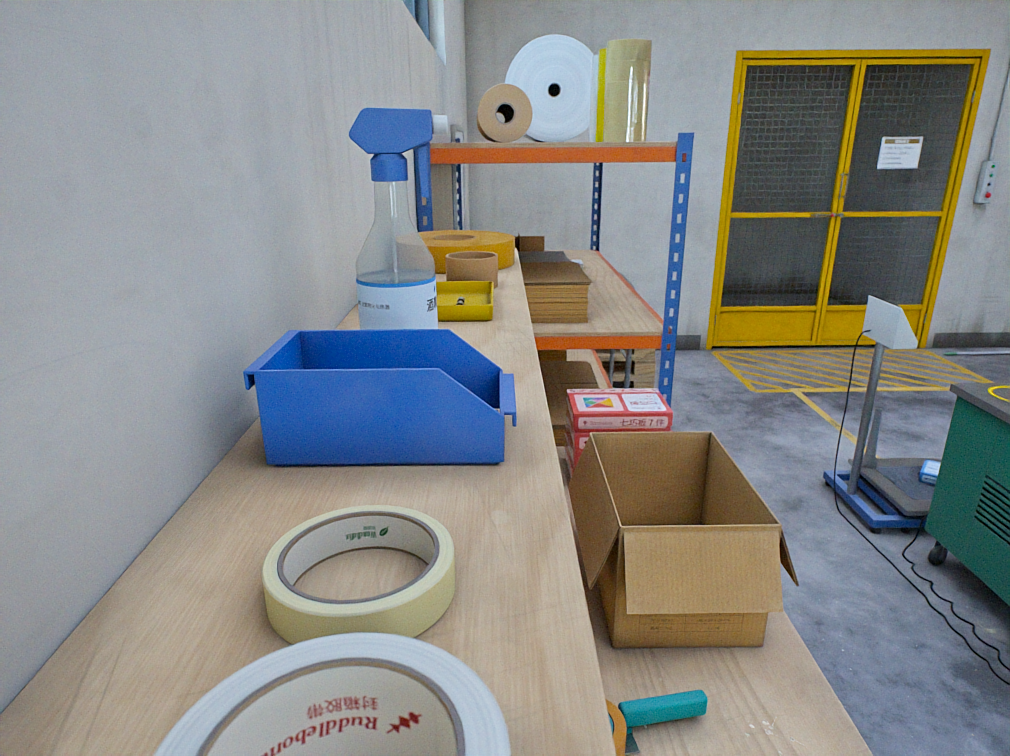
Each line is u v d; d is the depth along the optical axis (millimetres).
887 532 2869
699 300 5253
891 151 4897
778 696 1012
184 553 377
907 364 5014
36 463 298
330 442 467
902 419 4028
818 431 3870
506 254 1221
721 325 5351
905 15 4578
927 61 4688
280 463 472
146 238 393
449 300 967
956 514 2486
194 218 456
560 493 439
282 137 645
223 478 462
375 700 238
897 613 2377
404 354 552
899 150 4896
